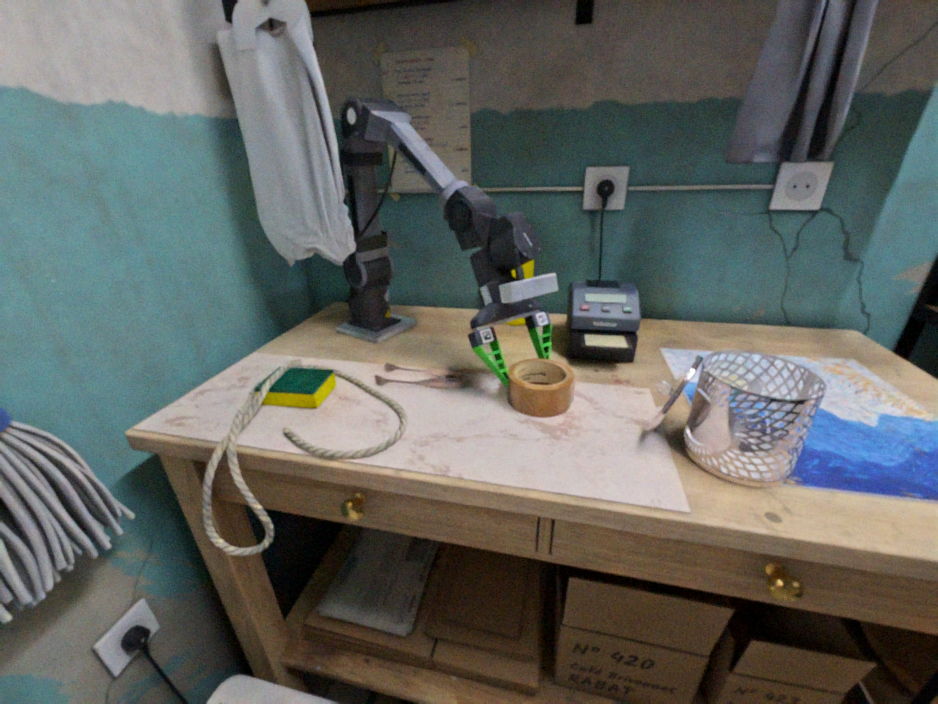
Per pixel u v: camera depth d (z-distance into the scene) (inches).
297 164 28.43
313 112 26.64
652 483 18.17
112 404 25.26
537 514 18.13
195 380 30.98
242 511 28.14
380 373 28.27
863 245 30.85
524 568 37.76
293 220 30.20
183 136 28.52
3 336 20.05
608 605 25.75
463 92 32.71
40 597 19.63
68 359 22.80
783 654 24.57
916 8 25.16
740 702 27.74
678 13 27.80
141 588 28.02
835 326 33.60
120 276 25.15
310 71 25.54
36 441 19.38
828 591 18.03
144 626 28.05
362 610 35.06
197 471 24.26
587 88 30.75
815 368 27.45
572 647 28.94
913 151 27.96
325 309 41.25
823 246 31.47
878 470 18.63
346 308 41.36
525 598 35.51
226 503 26.67
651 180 32.29
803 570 17.87
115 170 24.42
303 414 23.89
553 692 30.99
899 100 27.06
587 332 28.67
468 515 21.28
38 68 20.57
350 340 33.90
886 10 25.49
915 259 30.46
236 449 21.27
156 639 29.43
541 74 31.06
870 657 36.03
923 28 25.44
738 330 33.71
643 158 31.80
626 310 27.88
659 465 19.21
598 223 34.51
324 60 34.17
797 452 17.39
